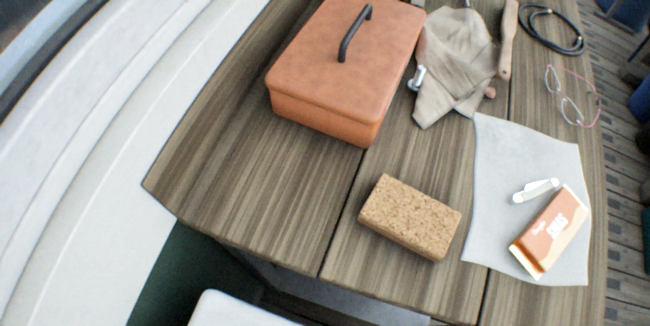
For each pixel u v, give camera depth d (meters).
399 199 0.392
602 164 0.467
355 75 0.414
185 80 0.328
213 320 0.343
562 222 0.391
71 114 0.225
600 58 1.888
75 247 0.236
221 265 0.626
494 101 0.508
